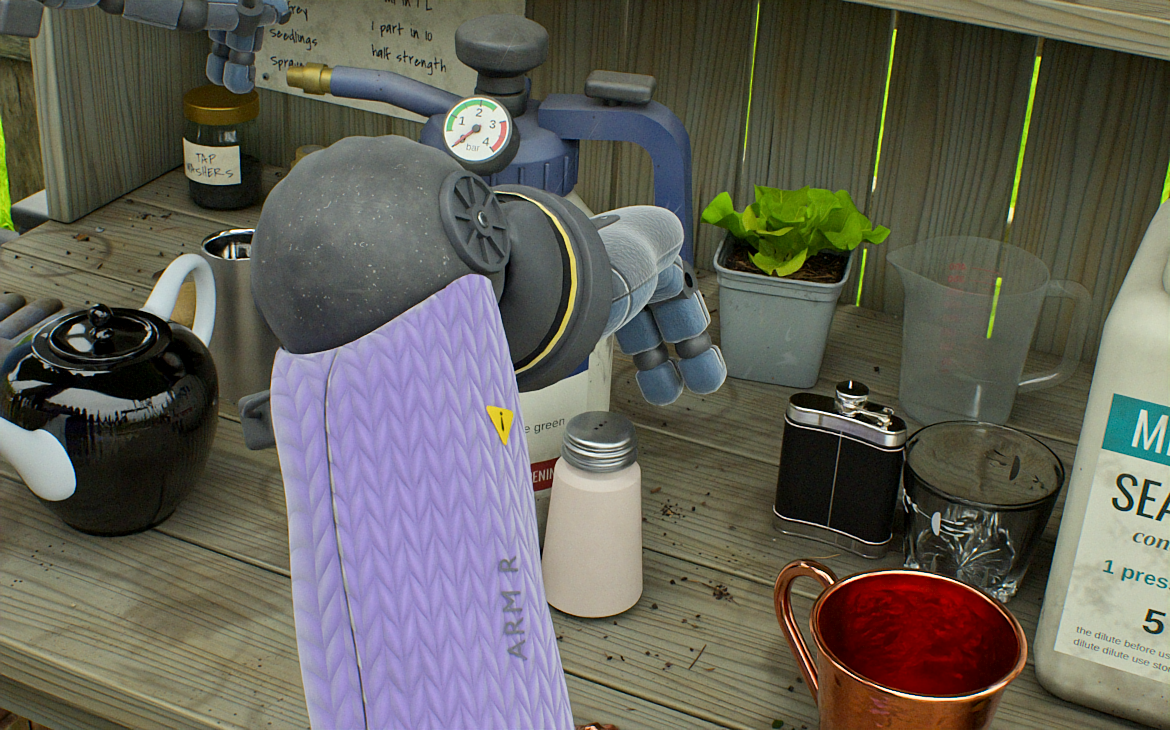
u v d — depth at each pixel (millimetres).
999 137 1176
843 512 977
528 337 502
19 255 1280
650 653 895
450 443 432
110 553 948
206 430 947
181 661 869
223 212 1368
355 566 422
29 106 2234
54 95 1279
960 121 1183
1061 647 845
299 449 438
